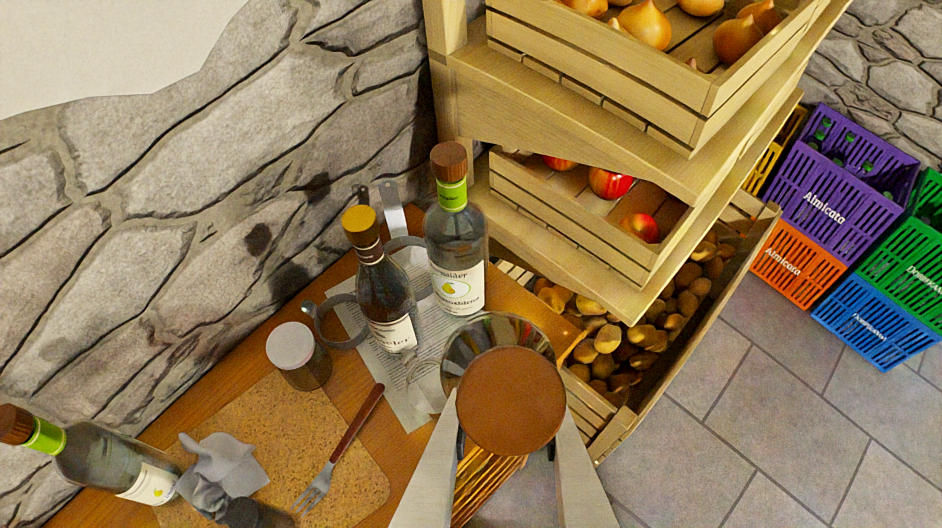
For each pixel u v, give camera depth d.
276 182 0.586
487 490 1.295
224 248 0.584
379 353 0.683
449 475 0.148
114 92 0.363
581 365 1.264
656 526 1.414
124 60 0.353
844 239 1.411
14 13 0.270
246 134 0.509
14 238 0.361
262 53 0.459
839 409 1.538
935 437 1.442
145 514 0.574
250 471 0.586
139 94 0.385
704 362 1.679
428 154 0.785
